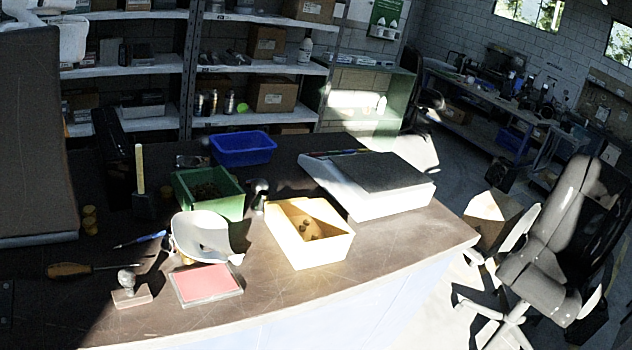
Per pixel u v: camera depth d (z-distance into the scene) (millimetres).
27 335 358
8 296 397
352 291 626
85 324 421
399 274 690
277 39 2304
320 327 744
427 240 788
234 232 701
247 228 721
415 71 3494
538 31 4919
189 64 1935
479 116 5909
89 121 1843
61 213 392
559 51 4642
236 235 694
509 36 5505
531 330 1559
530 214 1444
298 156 1058
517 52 5417
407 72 2946
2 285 409
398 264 697
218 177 808
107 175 618
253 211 770
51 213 384
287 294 580
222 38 2297
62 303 438
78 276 486
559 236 1431
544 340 1481
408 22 2962
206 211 668
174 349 534
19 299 407
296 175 954
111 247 582
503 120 5756
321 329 754
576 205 1373
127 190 664
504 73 5778
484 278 1961
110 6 1632
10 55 260
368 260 695
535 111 3669
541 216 1499
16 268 458
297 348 763
